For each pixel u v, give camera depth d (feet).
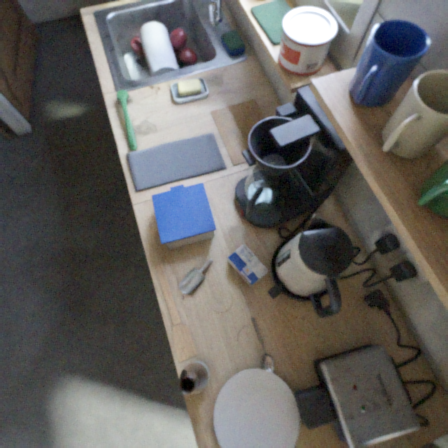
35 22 8.371
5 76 6.405
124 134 3.324
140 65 4.480
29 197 6.343
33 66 7.707
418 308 2.340
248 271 2.598
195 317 2.579
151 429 4.753
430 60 1.598
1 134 6.974
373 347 2.229
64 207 6.250
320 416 2.090
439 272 1.297
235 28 3.983
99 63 3.745
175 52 4.477
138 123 3.382
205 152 3.183
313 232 2.094
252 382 2.357
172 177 3.081
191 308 2.608
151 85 3.599
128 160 3.148
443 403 2.330
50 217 6.164
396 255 2.155
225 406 2.290
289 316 2.578
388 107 1.649
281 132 2.068
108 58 3.759
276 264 2.634
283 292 2.606
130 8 4.131
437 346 2.276
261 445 2.212
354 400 2.086
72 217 6.162
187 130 3.340
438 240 1.353
